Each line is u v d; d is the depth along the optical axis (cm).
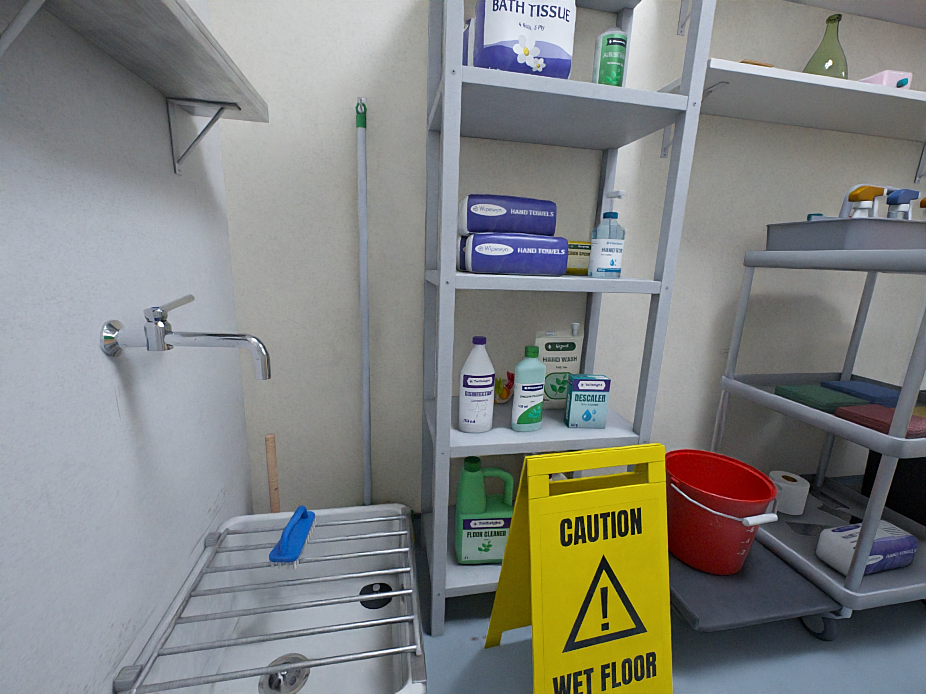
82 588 52.0
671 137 118.0
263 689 78.5
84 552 52.4
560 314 123.7
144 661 62.0
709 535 99.5
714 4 78.7
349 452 120.4
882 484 87.0
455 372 121.3
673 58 112.9
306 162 101.0
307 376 112.9
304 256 105.8
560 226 117.5
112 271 58.1
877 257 86.7
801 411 102.8
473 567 104.5
